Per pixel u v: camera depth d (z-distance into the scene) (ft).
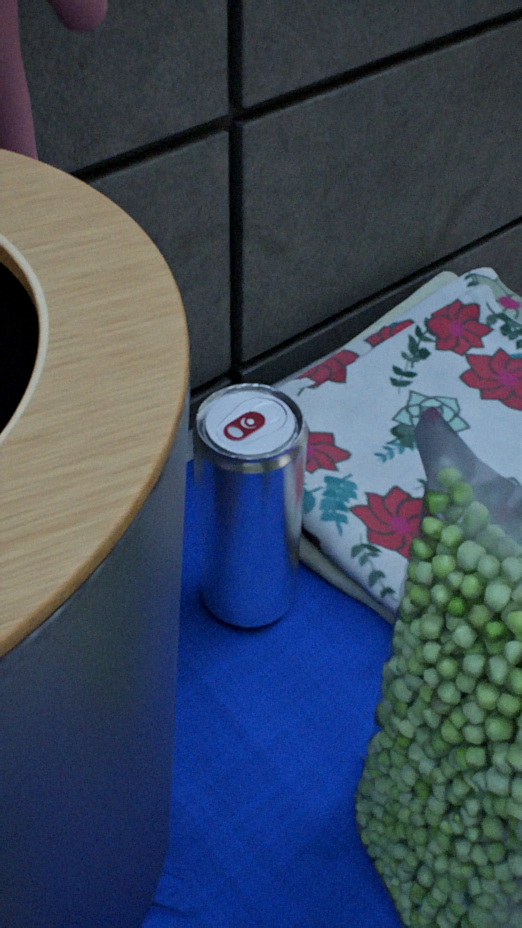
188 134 1.810
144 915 1.395
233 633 1.768
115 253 0.891
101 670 0.748
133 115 1.652
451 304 2.311
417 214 2.409
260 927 1.405
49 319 0.819
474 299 2.328
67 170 1.628
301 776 1.571
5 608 0.608
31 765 0.729
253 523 1.525
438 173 2.365
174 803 1.537
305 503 1.834
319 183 2.087
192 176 1.827
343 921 1.413
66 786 0.812
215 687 1.687
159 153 1.759
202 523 1.597
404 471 1.972
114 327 0.812
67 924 1.054
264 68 1.787
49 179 0.984
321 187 2.099
